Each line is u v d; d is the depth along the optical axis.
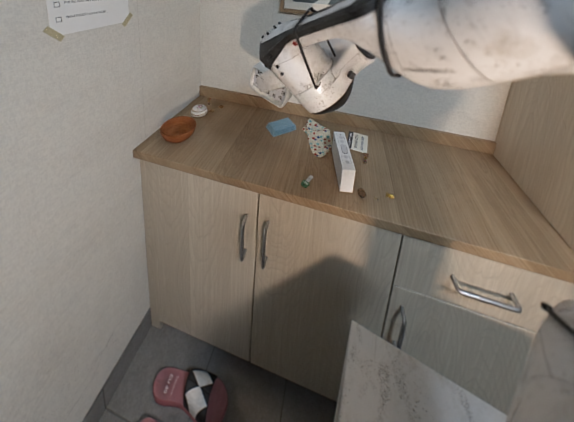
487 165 0.855
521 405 0.211
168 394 0.847
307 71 0.395
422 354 0.695
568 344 0.228
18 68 0.500
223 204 0.773
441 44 0.220
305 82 0.397
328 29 0.317
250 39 1.084
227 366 0.932
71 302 0.670
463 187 0.755
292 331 0.804
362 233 0.668
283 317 0.802
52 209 0.595
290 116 1.068
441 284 0.639
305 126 0.990
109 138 0.728
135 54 0.787
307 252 0.727
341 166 0.710
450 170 0.821
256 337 0.852
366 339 0.477
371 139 0.951
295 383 0.904
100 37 0.665
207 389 0.842
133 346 0.929
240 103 1.142
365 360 0.451
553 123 0.684
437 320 0.662
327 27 0.315
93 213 0.705
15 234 0.527
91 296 0.730
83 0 0.608
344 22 0.295
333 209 0.667
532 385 0.216
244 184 0.727
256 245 0.787
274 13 1.033
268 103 1.105
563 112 0.659
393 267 0.665
